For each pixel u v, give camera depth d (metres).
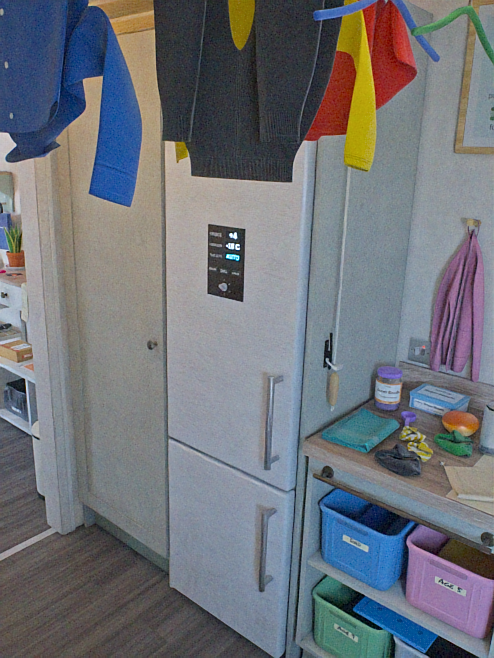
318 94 0.775
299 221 1.539
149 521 2.326
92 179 0.866
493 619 1.525
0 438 3.503
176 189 1.814
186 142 0.948
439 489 1.454
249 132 0.861
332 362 1.753
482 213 1.815
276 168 0.840
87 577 2.387
